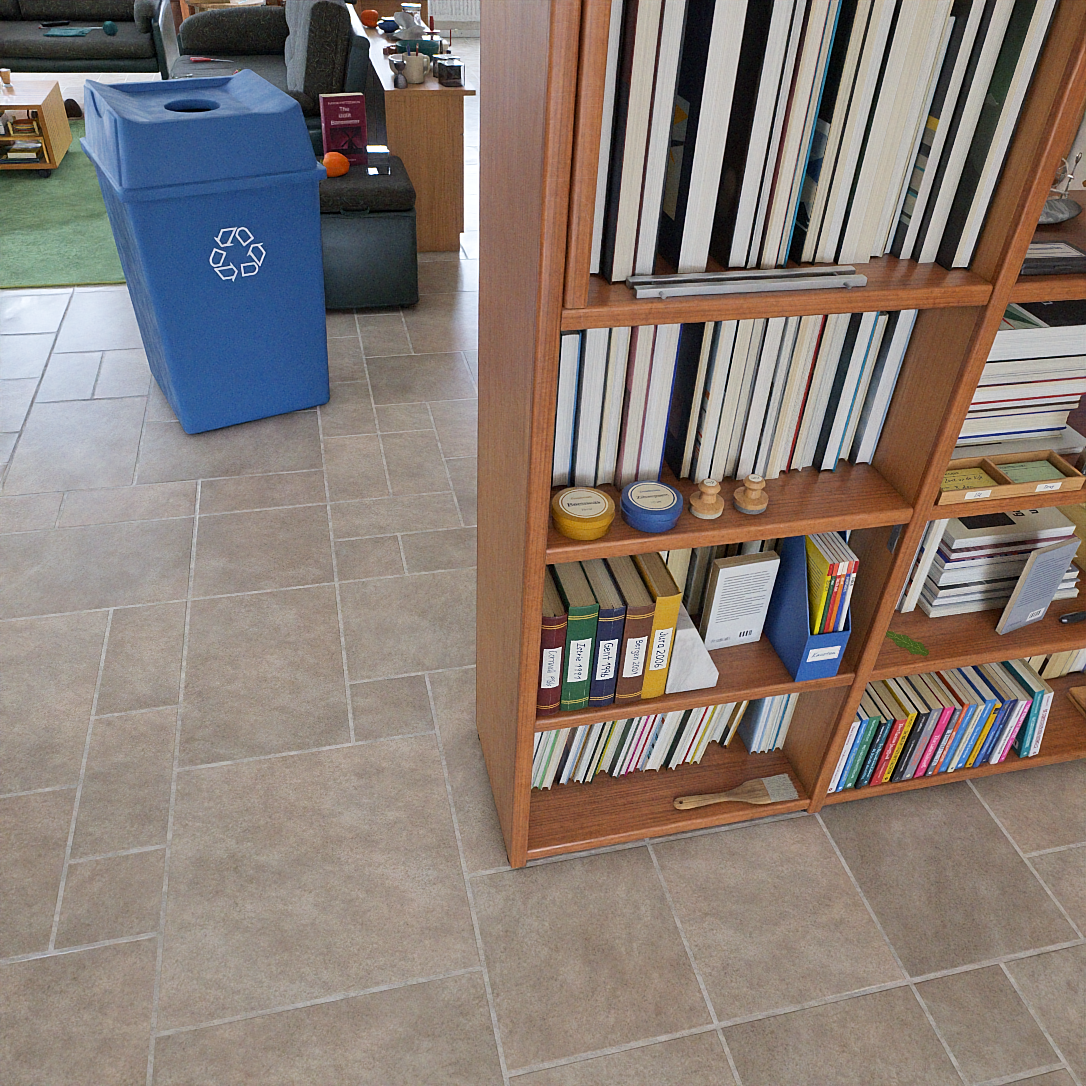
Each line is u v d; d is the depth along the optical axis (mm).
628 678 1391
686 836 1693
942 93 1049
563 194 916
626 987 1467
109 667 1955
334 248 3224
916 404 1274
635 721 1637
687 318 1036
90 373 2946
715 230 1119
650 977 1481
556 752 1640
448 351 3185
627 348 1187
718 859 1657
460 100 3576
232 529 2347
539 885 1601
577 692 1389
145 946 1483
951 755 1738
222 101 2456
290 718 1868
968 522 1619
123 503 2412
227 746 1806
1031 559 1499
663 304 1020
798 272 1083
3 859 1592
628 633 1335
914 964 1519
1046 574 1538
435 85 3585
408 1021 1410
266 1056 1361
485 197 1190
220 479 2518
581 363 1187
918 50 1001
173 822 1666
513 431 1175
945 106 1052
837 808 1757
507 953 1502
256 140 2322
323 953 1488
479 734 1819
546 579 1349
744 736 1792
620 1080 1357
